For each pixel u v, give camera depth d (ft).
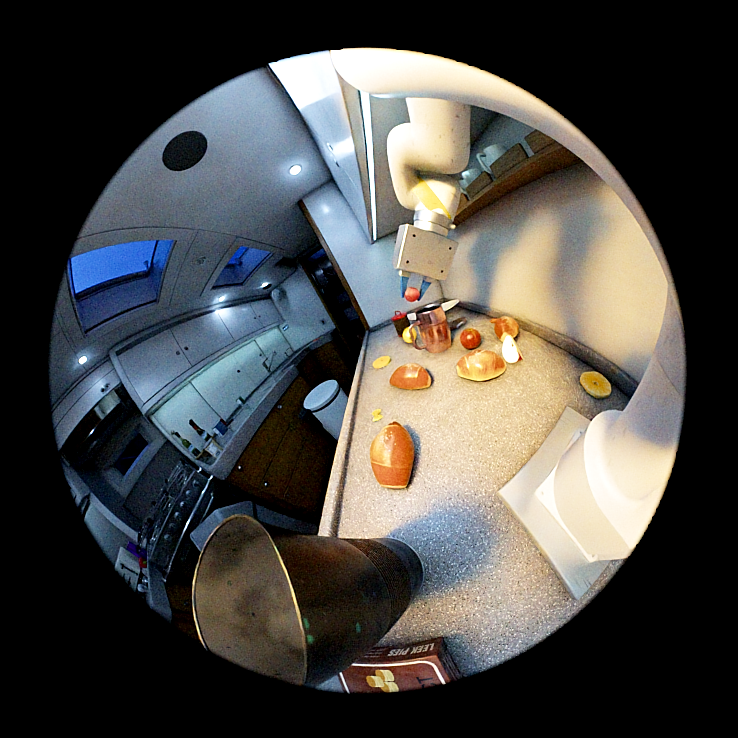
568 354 0.517
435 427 0.813
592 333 0.283
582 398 0.309
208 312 3.212
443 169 0.262
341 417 3.640
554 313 0.587
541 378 0.591
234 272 3.534
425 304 3.000
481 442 0.587
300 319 7.167
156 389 1.409
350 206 1.949
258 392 4.322
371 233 1.845
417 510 0.482
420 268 0.808
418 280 2.764
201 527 0.662
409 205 0.572
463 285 1.887
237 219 1.362
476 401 0.793
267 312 6.102
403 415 1.017
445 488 0.509
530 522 0.174
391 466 0.601
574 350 0.458
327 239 2.389
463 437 0.667
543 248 0.415
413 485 0.593
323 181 1.554
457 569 0.199
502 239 0.740
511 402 0.637
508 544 0.177
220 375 3.749
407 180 0.401
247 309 4.938
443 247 0.688
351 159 0.430
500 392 0.732
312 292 6.410
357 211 1.637
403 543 0.359
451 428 0.750
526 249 0.568
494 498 0.355
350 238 2.377
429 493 0.525
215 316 3.454
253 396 4.260
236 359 4.599
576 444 0.168
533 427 0.455
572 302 0.383
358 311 3.225
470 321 1.663
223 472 1.475
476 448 0.579
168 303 1.497
